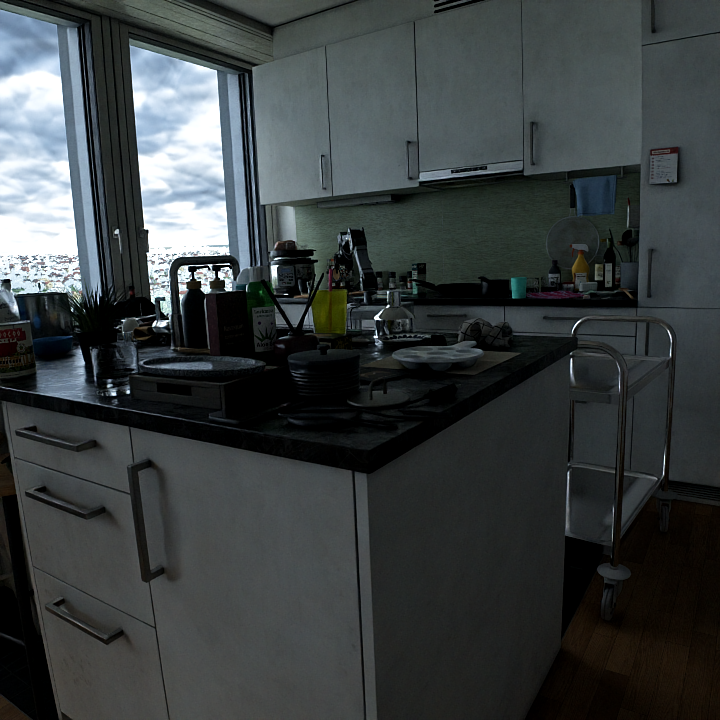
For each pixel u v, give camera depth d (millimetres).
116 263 3459
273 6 3396
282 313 1104
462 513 986
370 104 3403
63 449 1117
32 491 1153
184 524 945
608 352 1706
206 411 917
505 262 3467
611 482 2333
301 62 3610
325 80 3539
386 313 1635
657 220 2431
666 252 2434
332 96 3532
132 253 3545
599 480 2360
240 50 3990
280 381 1031
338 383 955
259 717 929
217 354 1116
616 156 2743
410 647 857
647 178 2424
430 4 3123
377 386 1042
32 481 1212
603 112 2739
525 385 1224
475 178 3163
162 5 3197
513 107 2966
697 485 2763
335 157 3595
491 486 1094
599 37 2688
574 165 2854
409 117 3285
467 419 978
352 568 765
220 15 3358
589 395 1776
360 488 735
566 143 2856
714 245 2331
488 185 3442
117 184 3425
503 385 1069
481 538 1069
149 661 1082
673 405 2519
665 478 2331
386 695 805
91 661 1213
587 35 2714
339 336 1216
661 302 2478
